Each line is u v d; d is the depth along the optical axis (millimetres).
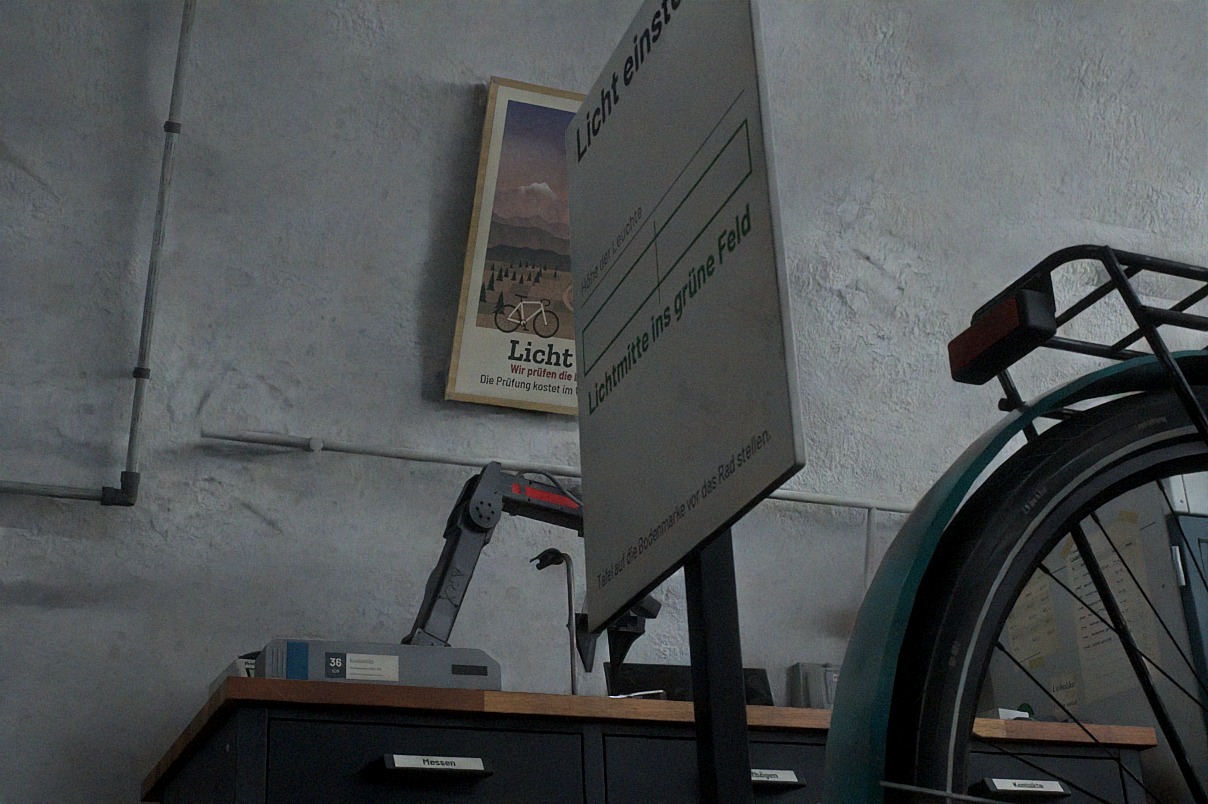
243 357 2990
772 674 3329
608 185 1196
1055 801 2629
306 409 3029
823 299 3400
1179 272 1154
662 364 1064
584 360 1211
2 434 2823
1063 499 1098
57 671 2826
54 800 2770
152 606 2902
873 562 3470
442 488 3118
